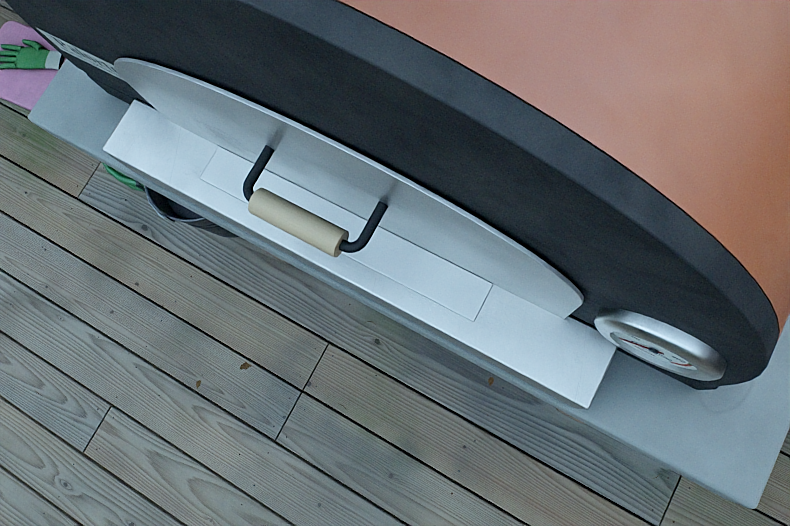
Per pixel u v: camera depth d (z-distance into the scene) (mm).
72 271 1670
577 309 521
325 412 1484
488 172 330
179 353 1571
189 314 1594
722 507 1319
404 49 280
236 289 1676
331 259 598
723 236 314
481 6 285
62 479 1530
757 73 317
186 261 1716
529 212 355
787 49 325
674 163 299
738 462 569
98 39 511
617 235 318
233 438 1498
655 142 295
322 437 1471
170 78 477
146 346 1587
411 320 630
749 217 323
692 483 1339
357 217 602
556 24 288
